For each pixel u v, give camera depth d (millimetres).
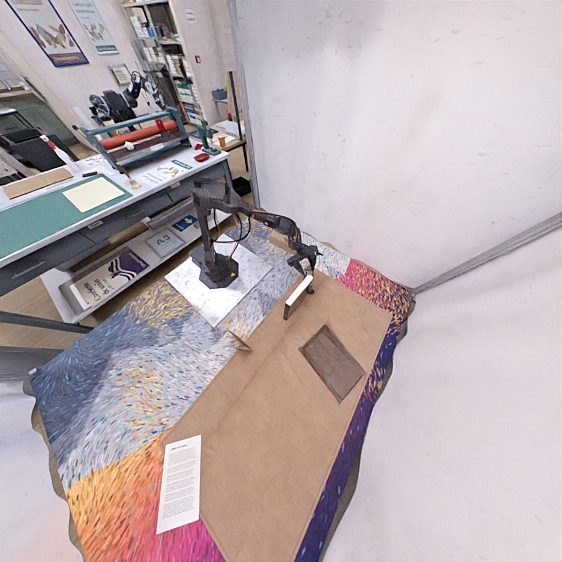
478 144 354
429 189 461
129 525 387
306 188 715
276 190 847
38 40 1864
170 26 3410
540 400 235
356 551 323
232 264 784
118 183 1213
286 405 509
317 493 413
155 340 615
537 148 310
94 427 482
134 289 1716
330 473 433
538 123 294
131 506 403
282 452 453
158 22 3535
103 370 562
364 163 524
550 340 254
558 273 298
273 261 821
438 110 353
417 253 598
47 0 1785
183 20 2642
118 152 1230
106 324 648
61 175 1271
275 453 452
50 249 956
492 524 202
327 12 357
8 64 2930
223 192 418
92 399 518
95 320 1536
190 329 637
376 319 658
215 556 365
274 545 372
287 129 601
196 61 3032
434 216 494
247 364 571
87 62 2178
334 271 787
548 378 239
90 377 551
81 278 1525
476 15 263
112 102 1488
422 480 292
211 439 468
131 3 3158
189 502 405
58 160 1973
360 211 631
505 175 356
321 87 451
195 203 412
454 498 244
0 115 2757
